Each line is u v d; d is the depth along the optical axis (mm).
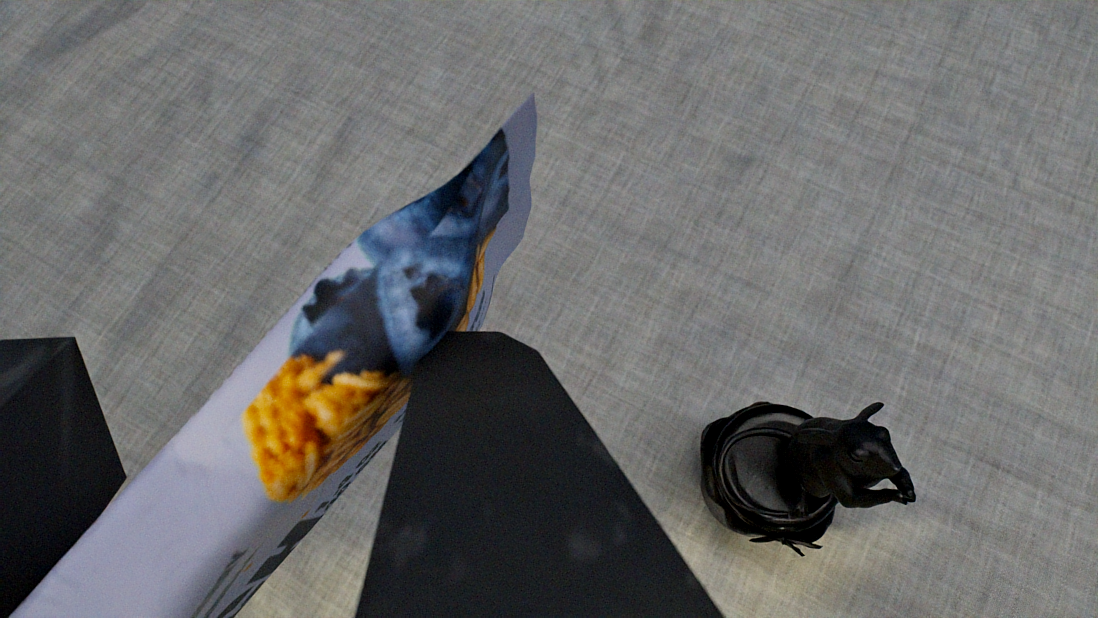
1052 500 277
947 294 309
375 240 89
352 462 110
